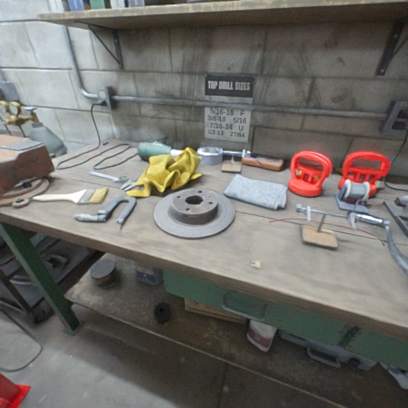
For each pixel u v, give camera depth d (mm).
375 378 818
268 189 670
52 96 1220
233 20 699
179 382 969
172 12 621
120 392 937
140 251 487
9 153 644
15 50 1141
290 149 956
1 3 1031
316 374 826
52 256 1373
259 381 976
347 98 795
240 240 521
